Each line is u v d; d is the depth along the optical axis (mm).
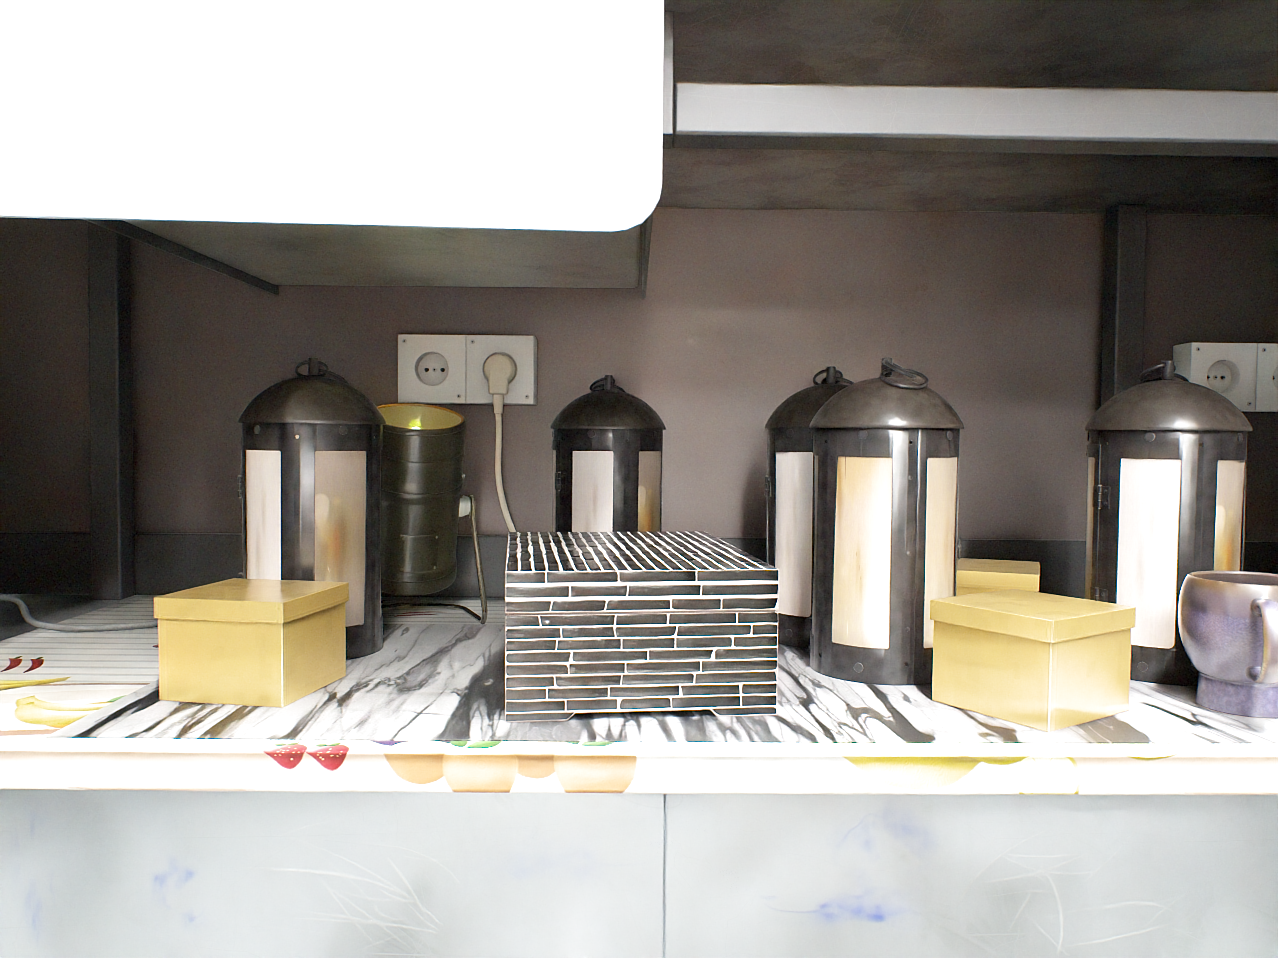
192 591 753
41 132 573
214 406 1219
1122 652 714
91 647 913
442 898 643
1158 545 803
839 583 813
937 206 1195
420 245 846
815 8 646
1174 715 713
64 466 1219
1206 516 792
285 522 844
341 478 859
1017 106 656
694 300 1220
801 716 704
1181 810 646
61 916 641
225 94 573
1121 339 1173
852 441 799
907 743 646
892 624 792
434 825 641
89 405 1164
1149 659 807
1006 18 658
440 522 1030
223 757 625
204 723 674
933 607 743
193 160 574
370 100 574
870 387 814
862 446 795
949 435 799
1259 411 1227
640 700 693
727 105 654
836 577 816
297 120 574
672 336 1221
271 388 870
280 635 711
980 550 1223
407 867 642
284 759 626
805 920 646
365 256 900
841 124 655
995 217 1220
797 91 654
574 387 1222
